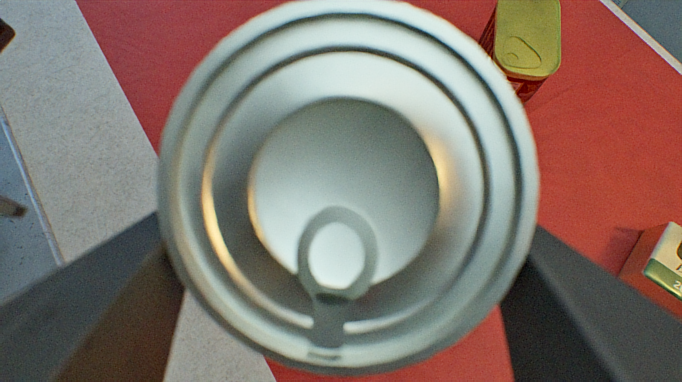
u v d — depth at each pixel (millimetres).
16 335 53
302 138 75
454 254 77
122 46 434
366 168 76
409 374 325
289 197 77
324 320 78
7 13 448
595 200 379
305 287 77
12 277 338
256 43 73
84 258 68
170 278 78
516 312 77
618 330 56
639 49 441
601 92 421
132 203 373
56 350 51
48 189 377
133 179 381
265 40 74
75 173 383
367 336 79
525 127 71
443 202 76
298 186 77
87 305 58
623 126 407
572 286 65
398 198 76
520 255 73
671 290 316
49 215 368
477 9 458
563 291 63
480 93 74
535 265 70
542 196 380
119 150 392
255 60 74
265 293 79
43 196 374
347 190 76
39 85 416
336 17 72
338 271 78
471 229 76
